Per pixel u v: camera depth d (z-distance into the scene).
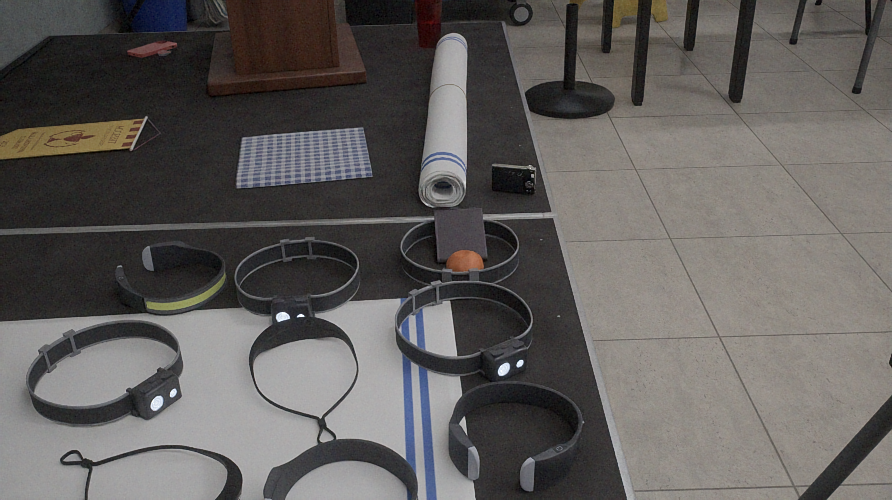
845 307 1.759
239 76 2.426
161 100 2.388
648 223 2.102
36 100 2.418
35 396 1.196
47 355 1.297
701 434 1.442
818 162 2.387
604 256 1.968
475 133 2.108
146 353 1.342
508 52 2.691
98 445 1.161
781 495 1.318
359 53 2.596
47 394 1.260
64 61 2.744
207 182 1.901
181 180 1.914
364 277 1.527
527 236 1.642
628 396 1.533
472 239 1.577
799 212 2.130
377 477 1.093
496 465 1.108
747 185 2.272
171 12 3.637
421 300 1.417
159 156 2.038
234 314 1.432
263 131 2.160
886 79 2.975
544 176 1.880
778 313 1.747
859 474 1.352
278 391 1.251
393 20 3.328
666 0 4.034
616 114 2.755
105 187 1.893
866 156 2.413
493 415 1.194
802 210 2.139
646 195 2.237
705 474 1.361
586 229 2.084
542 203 1.763
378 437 1.159
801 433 1.437
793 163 2.386
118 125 2.207
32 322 1.428
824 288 1.824
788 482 1.341
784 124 2.639
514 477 1.089
